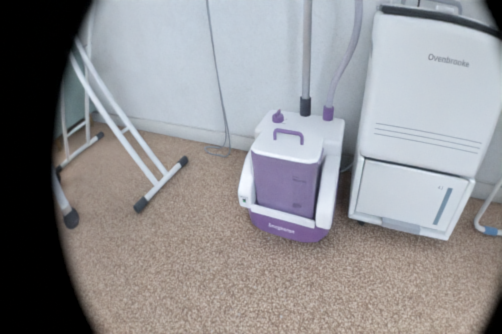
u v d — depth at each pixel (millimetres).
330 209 557
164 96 1093
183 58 948
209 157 1034
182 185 884
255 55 839
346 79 772
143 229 712
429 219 600
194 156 1042
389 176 581
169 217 755
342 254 642
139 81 1102
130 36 982
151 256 635
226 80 932
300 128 678
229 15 794
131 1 886
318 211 565
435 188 551
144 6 880
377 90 488
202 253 649
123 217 750
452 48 396
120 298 529
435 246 645
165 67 1003
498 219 700
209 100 1012
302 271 605
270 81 870
